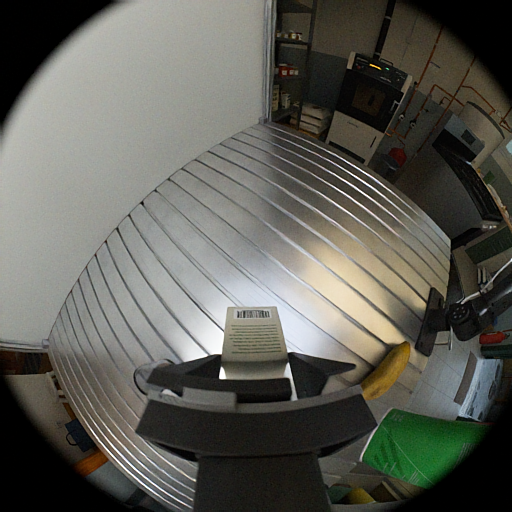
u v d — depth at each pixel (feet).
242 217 1.238
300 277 1.061
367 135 4.171
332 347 0.878
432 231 1.245
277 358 0.456
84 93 0.306
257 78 1.267
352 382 0.770
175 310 0.959
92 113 0.457
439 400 1.935
